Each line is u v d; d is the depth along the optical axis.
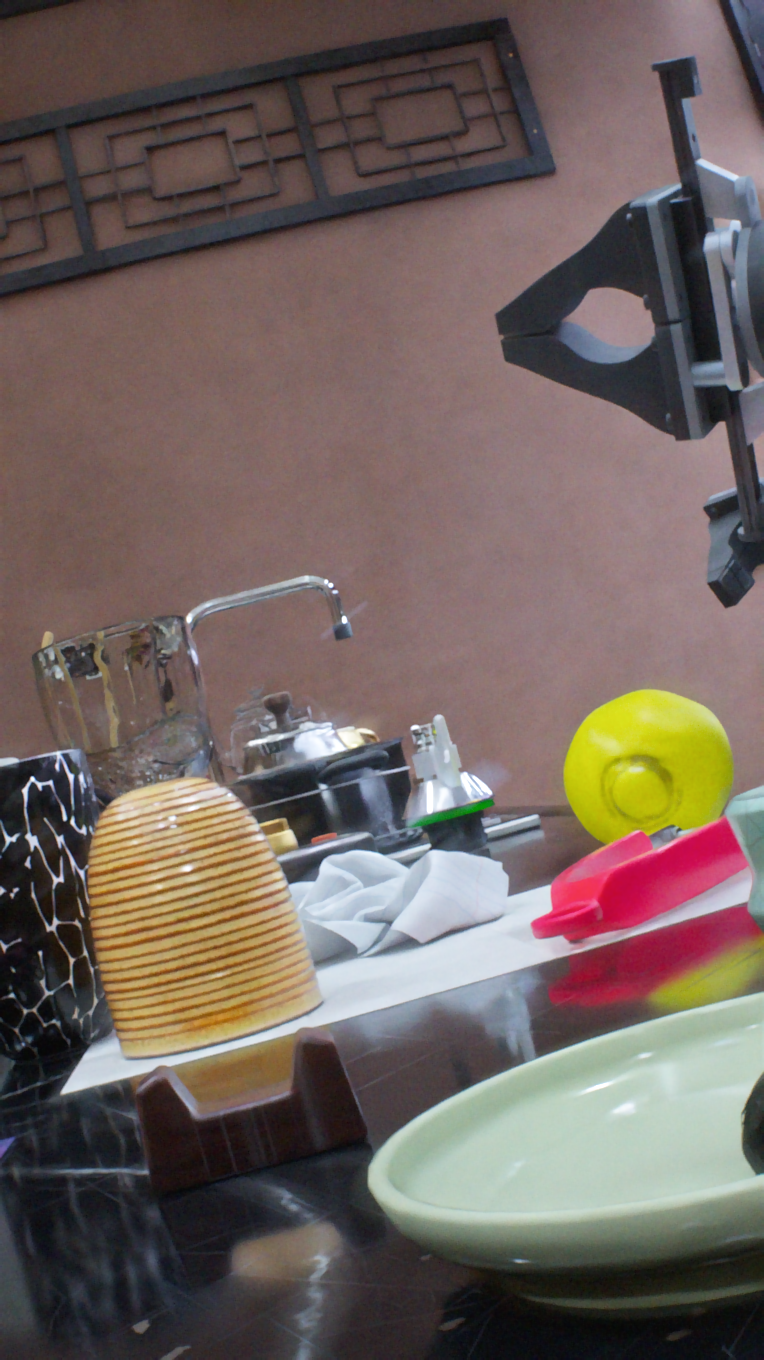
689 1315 0.154
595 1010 0.342
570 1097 0.227
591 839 0.843
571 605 3.090
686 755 0.631
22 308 3.027
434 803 0.724
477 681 3.060
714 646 3.113
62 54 3.075
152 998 0.441
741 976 0.334
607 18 3.198
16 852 0.493
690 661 3.105
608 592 3.099
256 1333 0.183
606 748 0.638
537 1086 0.228
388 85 3.121
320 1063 0.274
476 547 3.080
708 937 0.400
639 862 0.455
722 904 0.451
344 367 3.082
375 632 3.048
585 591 3.095
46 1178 0.309
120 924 0.446
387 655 3.047
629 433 3.129
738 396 0.529
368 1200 0.234
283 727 1.399
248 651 3.021
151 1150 0.270
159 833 0.448
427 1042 0.359
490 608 3.074
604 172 3.168
